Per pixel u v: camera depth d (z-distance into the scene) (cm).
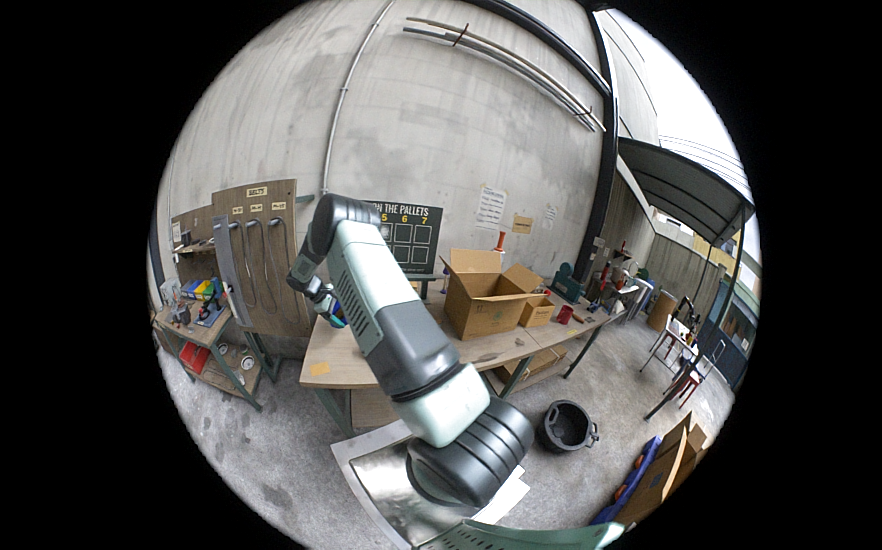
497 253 98.7
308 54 28.3
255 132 40.9
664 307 232.5
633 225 227.5
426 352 16.7
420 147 88.1
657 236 329.1
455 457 11.3
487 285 98.6
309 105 51.5
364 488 13.6
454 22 44.1
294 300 69.0
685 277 237.9
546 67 76.8
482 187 111.2
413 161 90.5
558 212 143.9
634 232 240.1
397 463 19.9
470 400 15.5
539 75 80.5
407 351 15.5
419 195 100.5
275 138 51.0
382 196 93.1
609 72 72.2
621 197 178.5
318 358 49.5
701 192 56.2
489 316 75.8
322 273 96.9
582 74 83.1
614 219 189.0
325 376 44.5
